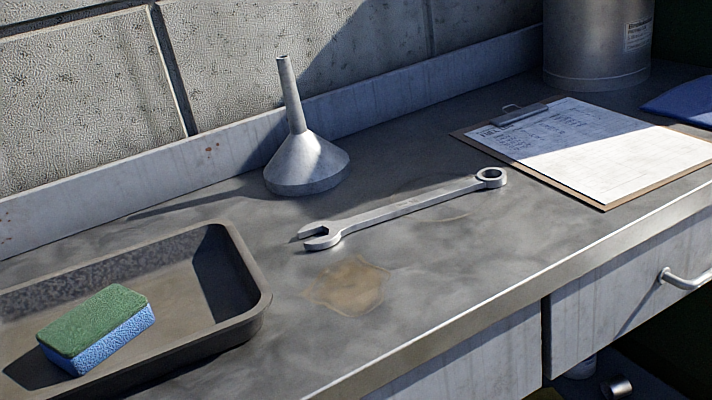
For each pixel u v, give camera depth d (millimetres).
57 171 846
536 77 1125
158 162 873
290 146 858
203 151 901
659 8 1145
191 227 732
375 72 1044
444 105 1072
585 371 1351
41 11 769
